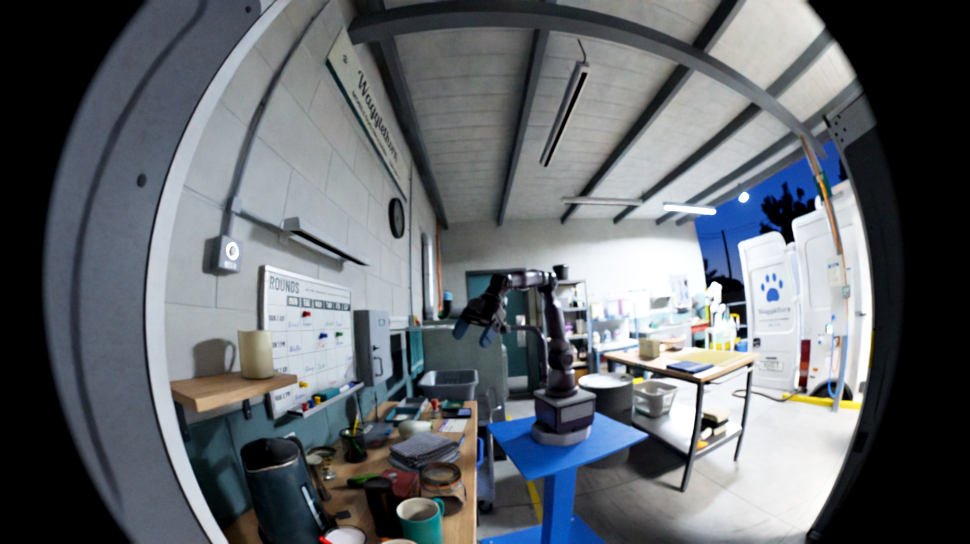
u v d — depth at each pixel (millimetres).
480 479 1579
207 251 372
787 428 917
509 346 4376
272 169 579
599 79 1494
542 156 2300
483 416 1537
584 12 830
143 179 96
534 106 1873
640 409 2028
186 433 231
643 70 1303
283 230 633
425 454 640
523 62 1411
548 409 907
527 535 1056
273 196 599
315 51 645
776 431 1000
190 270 323
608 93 1627
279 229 615
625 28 818
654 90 1475
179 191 158
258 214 541
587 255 4473
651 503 1058
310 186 794
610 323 4255
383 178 1616
